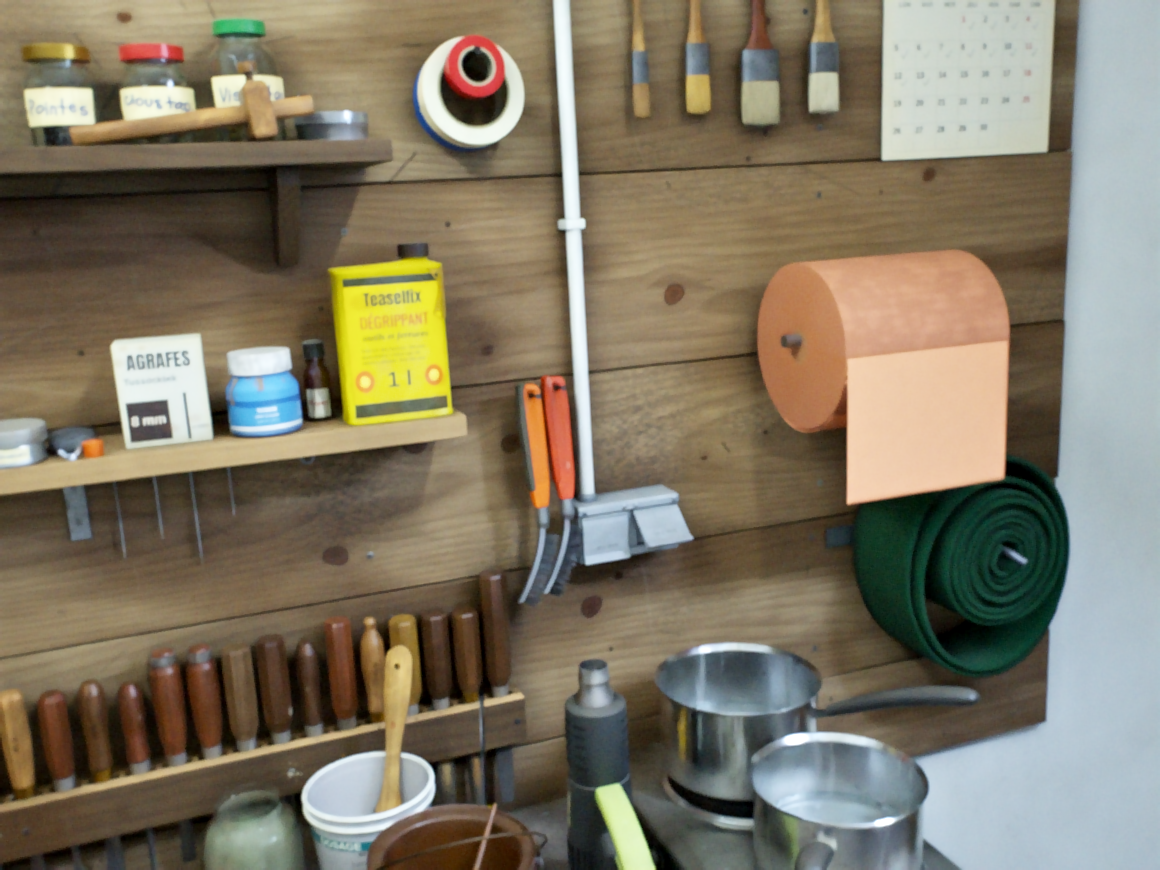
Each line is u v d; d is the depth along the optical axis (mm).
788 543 1512
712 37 1336
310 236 1213
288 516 1263
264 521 1254
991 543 1424
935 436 1285
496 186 1275
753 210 1398
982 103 1483
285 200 1106
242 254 1192
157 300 1170
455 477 1325
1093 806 1849
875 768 1197
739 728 1229
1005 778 1767
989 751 1744
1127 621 1797
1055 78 1523
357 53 1196
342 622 1269
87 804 1196
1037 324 1593
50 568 1184
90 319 1151
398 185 1236
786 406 1357
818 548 1531
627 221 1340
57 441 1084
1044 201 1555
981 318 1281
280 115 1066
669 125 1337
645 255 1357
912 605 1442
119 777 1221
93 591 1204
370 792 1263
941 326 1262
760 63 1336
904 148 1454
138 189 1145
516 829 1068
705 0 1324
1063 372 1653
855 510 1542
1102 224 1626
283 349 1141
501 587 1327
